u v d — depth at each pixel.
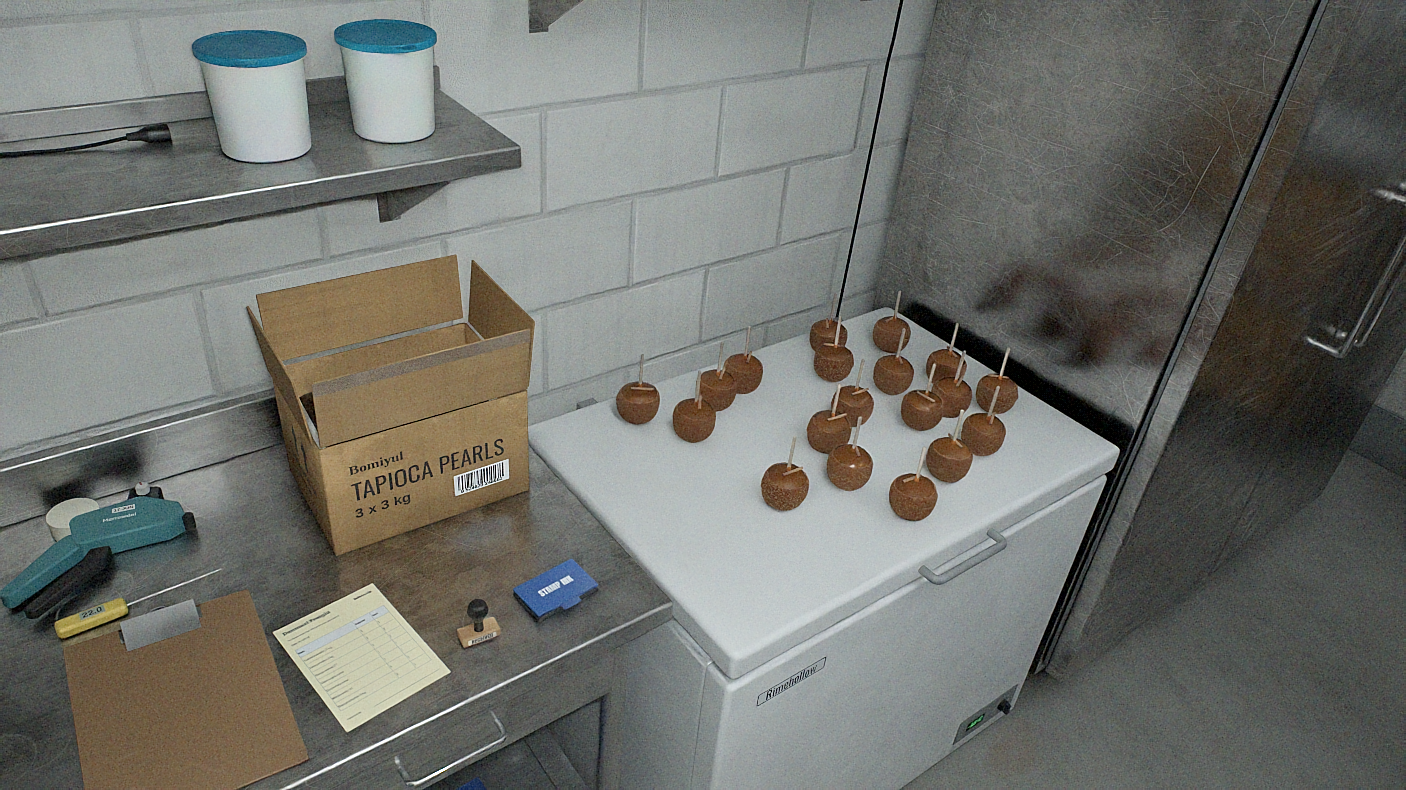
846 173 2.257
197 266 1.479
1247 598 2.878
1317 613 2.851
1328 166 1.719
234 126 1.229
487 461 1.547
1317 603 2.886
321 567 1.451
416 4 1.479
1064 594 2.255
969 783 2.283
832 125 2.150
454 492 1.540
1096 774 2.333
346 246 1.607
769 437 1.896
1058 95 1.911
